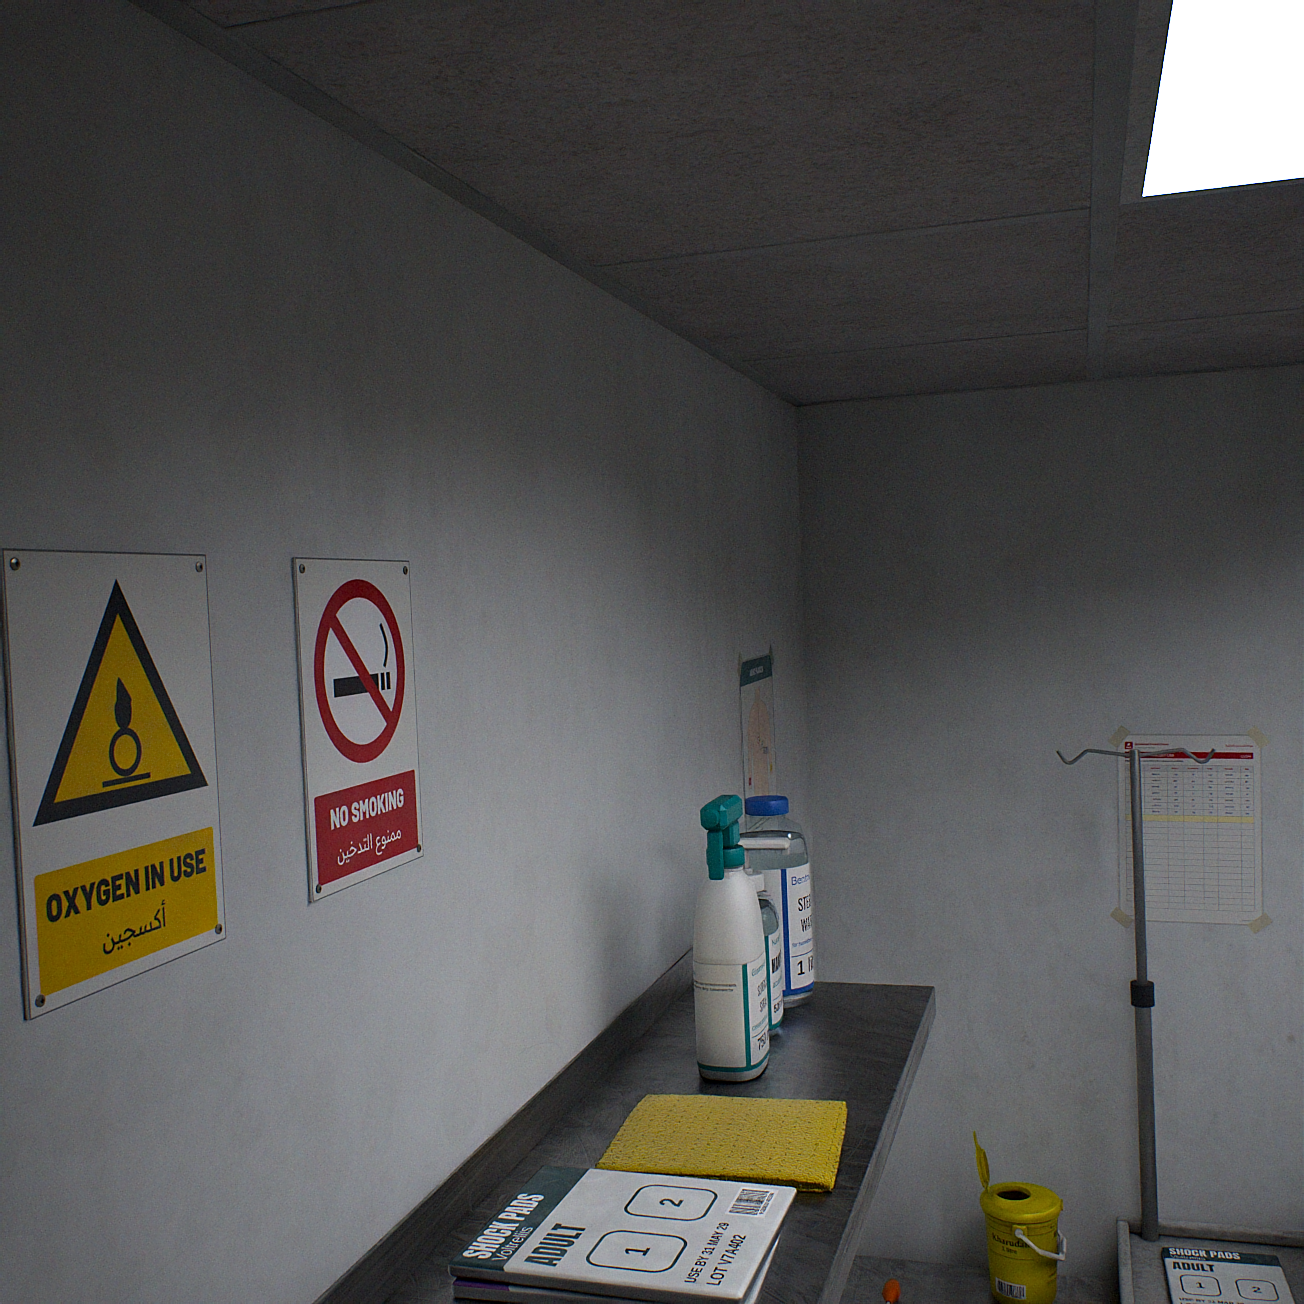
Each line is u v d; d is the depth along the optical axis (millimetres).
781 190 1108
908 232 1250
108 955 673
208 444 768
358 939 908
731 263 1344
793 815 2253
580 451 1343
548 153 992
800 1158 1092
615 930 1396
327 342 894
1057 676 2271
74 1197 650
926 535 2323
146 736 706
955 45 826
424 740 1007
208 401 770
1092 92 914
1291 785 2175
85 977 658
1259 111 966
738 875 1315
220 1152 758
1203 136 1016
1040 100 927
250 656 801
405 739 974
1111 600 2241
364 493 934
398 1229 935
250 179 816
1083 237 1303
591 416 1376
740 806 1340
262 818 807
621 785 1429
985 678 2305
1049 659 2274
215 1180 753
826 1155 1096
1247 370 2168
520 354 1205
